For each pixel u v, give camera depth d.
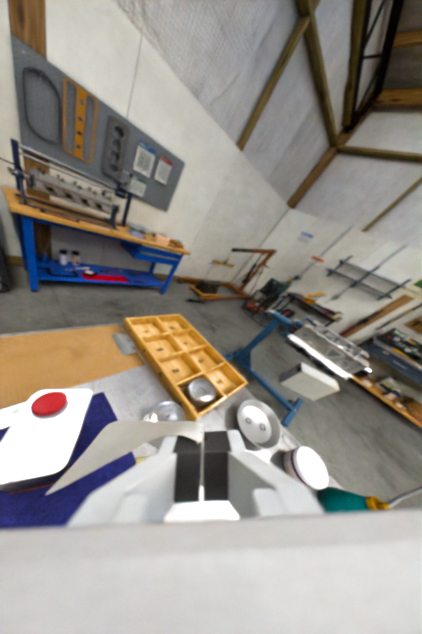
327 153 2.904
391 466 1.624
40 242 1.776
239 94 1.756
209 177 2.141
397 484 1.480
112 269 2.271
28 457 0.177
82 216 1.566
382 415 2.318
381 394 2.490
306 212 3.321
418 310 2.489
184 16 1.250
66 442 0.197
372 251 2.715
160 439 0.134
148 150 1.619
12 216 1.526
